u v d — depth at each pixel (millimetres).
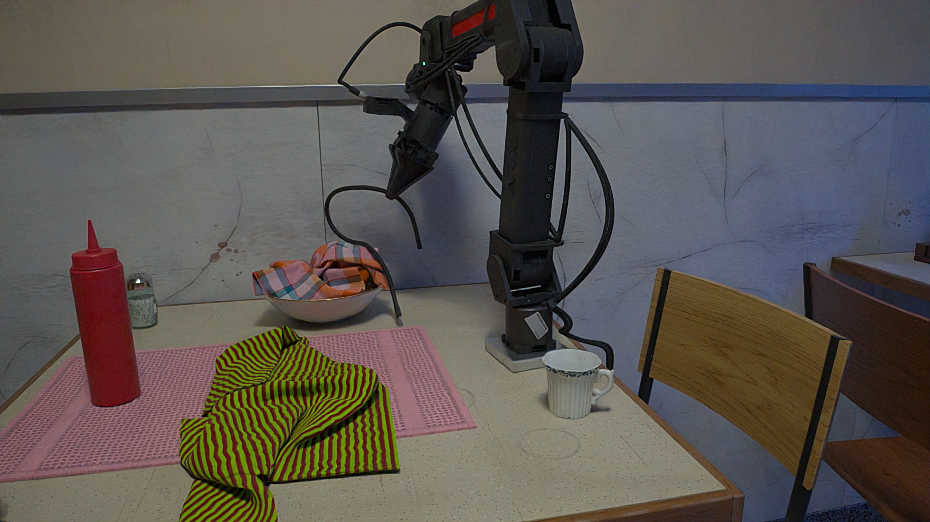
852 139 1324
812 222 1348
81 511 519
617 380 764
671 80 1210
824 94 1277
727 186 1285
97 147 1029
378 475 572
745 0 1206
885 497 1006
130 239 1071
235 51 1041
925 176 1386
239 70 1049
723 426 1416
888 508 977
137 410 694
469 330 945
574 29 733
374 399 712
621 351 1317
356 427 649
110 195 1049
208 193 1082
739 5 1206
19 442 623
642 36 1180
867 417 1504
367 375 702
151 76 1023
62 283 1063
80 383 763
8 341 1064
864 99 1309
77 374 790
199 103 1041
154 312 974
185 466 577
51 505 526
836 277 1393
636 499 530
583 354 700
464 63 964
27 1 961
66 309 1073
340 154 1113
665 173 1250
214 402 692
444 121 961
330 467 580
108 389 695
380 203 1147
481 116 1150
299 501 534
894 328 857
